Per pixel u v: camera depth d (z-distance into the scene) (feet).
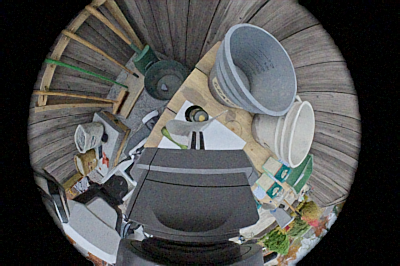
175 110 1.268
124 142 3.718
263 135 1.137
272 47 0.548
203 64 1.169
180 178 0.202
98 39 0.994
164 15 1.006
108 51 1.693
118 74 2.977
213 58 1.160
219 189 0.177
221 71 0.658
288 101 0.616
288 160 0.725
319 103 0.670
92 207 0.499
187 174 0.212
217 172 0.212
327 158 0.937
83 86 1.612
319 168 1.511
